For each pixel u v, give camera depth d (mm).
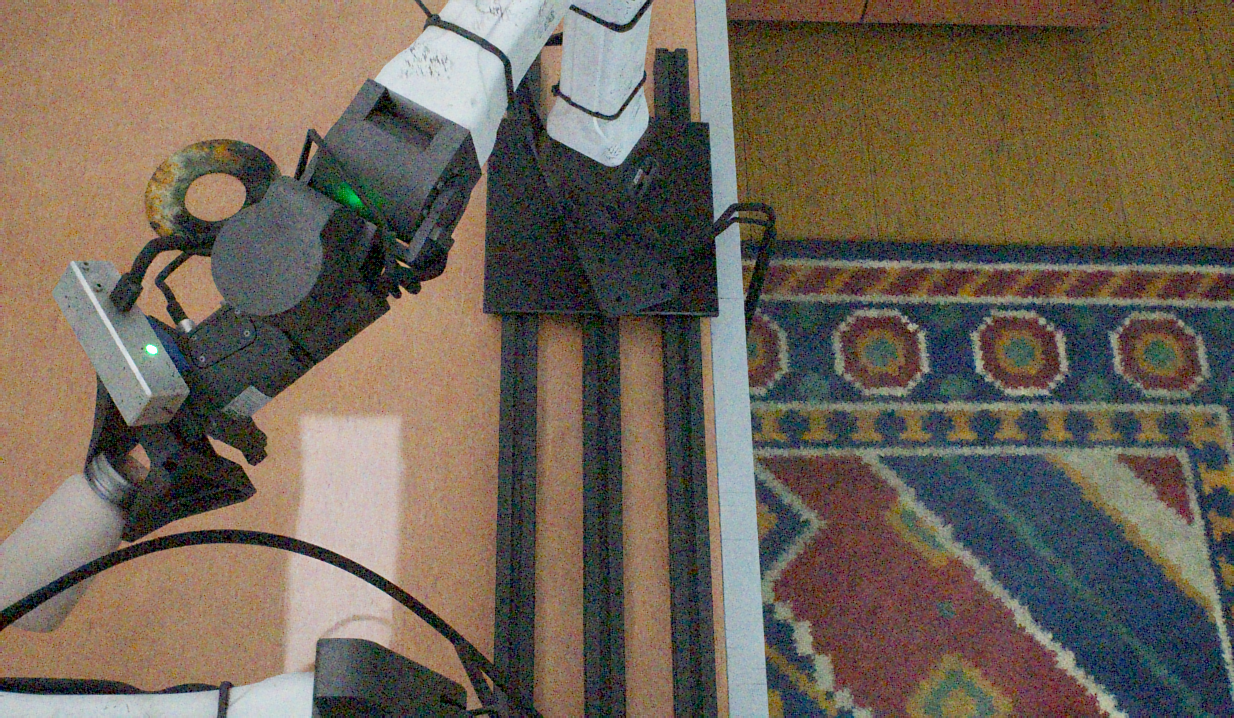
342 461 1217
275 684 651
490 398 1250
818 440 2087
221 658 1138
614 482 1190
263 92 1379
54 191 1317
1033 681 1949
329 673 651
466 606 1168
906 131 2345
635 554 1195
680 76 1377
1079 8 2327
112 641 1139
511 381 1225
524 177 1309
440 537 1192
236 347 802
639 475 1227
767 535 2018
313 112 1372
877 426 2102
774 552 2007
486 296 1253
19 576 843
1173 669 1966
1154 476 2093
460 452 1227
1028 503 2063
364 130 814
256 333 802
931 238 2257
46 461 1202
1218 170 2347
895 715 1918
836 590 1988
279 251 739
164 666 1133
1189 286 2238
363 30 1418
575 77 1072
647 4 1013
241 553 1177
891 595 1990
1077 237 2273
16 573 844
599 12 1000
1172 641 1984
